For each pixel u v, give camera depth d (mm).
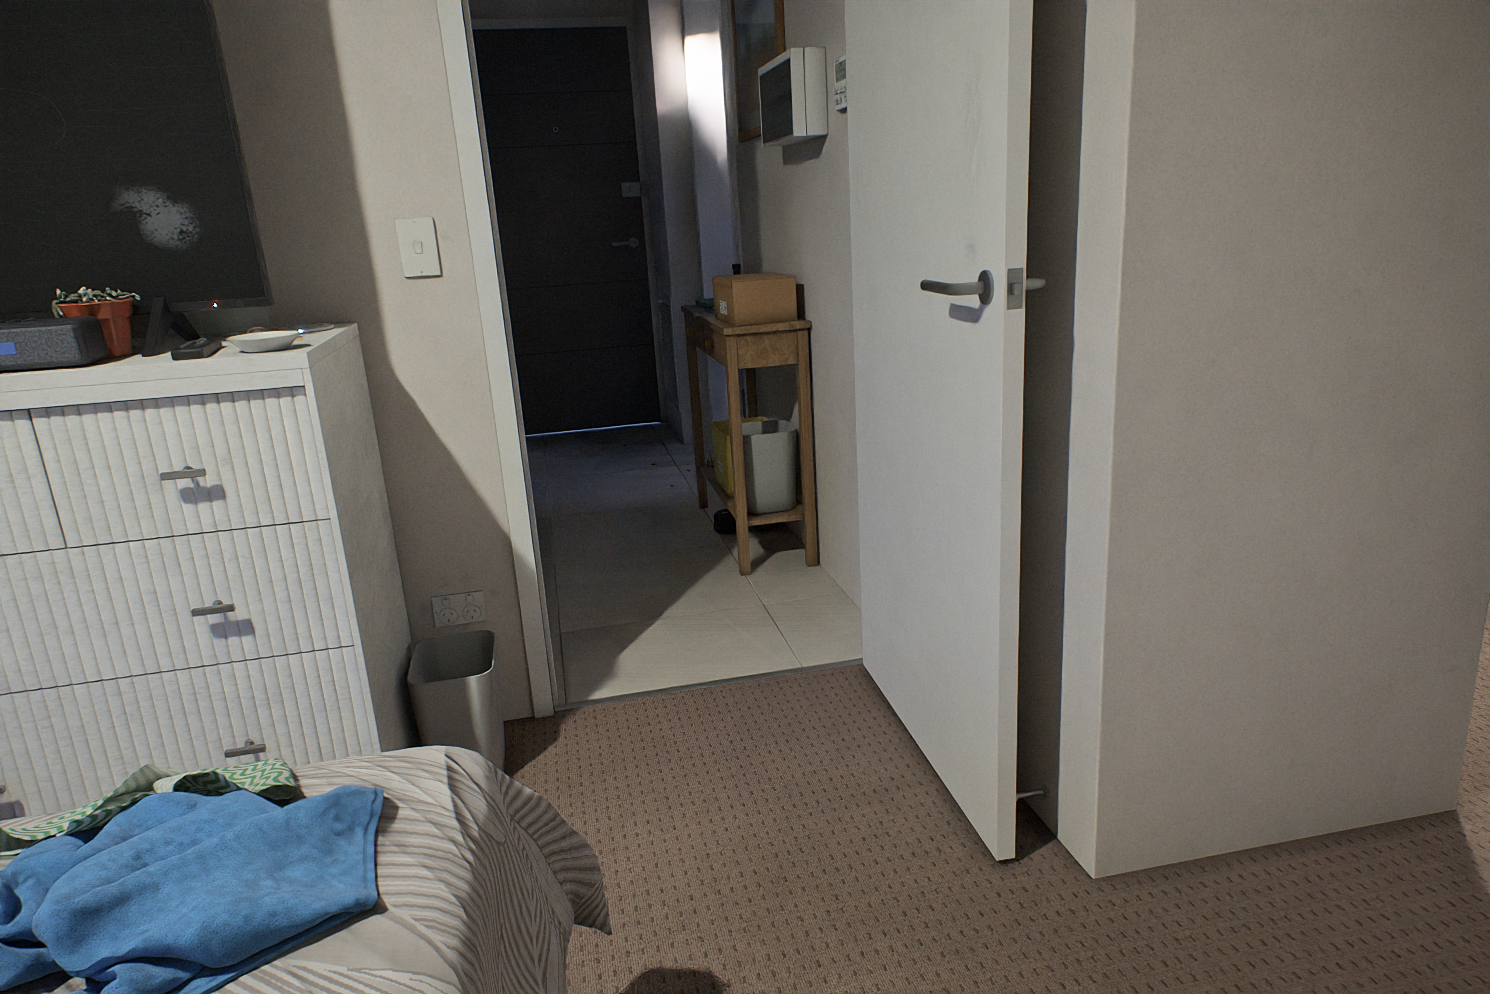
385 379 2108
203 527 1624
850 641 2682
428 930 809
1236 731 1690
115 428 1559
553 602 3086
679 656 2655
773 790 2020
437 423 2155
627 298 5401
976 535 1675
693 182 4745
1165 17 1336
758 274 3168
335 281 2037
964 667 1800
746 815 1943
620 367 5492
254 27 1892
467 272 2086
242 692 1708
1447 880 1665
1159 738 1660
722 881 1758
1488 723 2118
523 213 5174
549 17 4968
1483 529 1684
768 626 2810
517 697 2363
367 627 1782
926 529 1924
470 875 914
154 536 1611
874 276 2079
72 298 1583
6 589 1586
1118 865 1714
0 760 1656
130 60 1617
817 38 2659
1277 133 1415
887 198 1944
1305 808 1769
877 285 2065
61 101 1612
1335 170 1449
